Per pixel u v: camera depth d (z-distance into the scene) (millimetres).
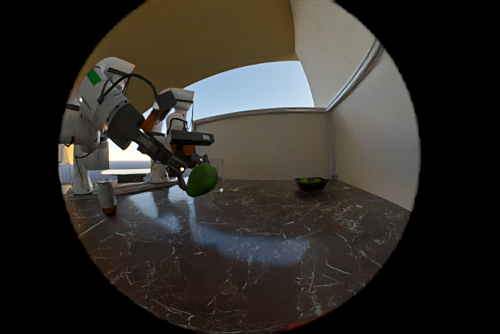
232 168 966
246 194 529
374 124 220
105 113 71
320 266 82
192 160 300
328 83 673
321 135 735
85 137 61
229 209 361
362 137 331
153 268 74
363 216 145
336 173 643
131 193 373
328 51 421
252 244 181
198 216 297
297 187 588
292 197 439
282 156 838
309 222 228
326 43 374
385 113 130
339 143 596
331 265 72
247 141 928
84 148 68
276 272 100
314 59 742
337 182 553
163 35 718
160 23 434
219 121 1014
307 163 773
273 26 819
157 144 134
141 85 1787
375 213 118
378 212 110
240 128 949
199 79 2252
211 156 1033
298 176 794
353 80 254
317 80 892
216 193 545
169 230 199
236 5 450
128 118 108
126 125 106
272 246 168
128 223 160
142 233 151
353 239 98
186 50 1257
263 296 57
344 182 516
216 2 359
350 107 392
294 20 560
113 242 68
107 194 157
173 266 97
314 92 1099
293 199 414
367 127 277
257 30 951
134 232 140
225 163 987
